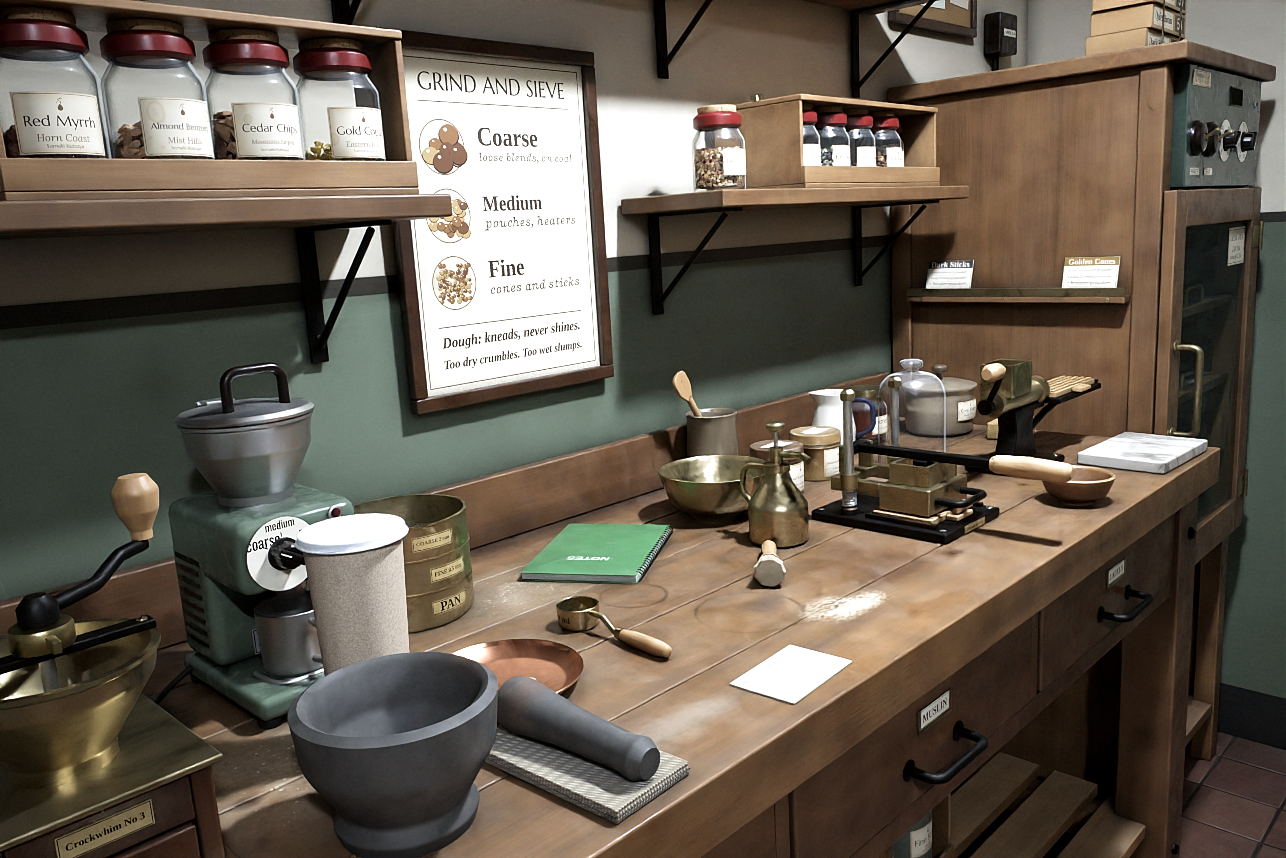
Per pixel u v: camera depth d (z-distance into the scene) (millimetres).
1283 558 2304
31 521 1007
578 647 1029
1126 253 1795
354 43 1021
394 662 778
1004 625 1131
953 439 1882
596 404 1553
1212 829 2090
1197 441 1669
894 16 2019
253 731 888
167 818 596
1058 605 1322
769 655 982
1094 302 1819
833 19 1906
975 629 1077
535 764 781
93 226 831
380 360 1274
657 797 747
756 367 1834
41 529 1014
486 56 1331
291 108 973
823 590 1148
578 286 1488
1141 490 1474
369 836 689
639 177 1575
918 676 994
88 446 1038
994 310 1987
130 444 1068
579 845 694
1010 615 1140
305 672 927
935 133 1850
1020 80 1855
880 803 1025
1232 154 1934
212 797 615
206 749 617
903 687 974
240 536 867
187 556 950
